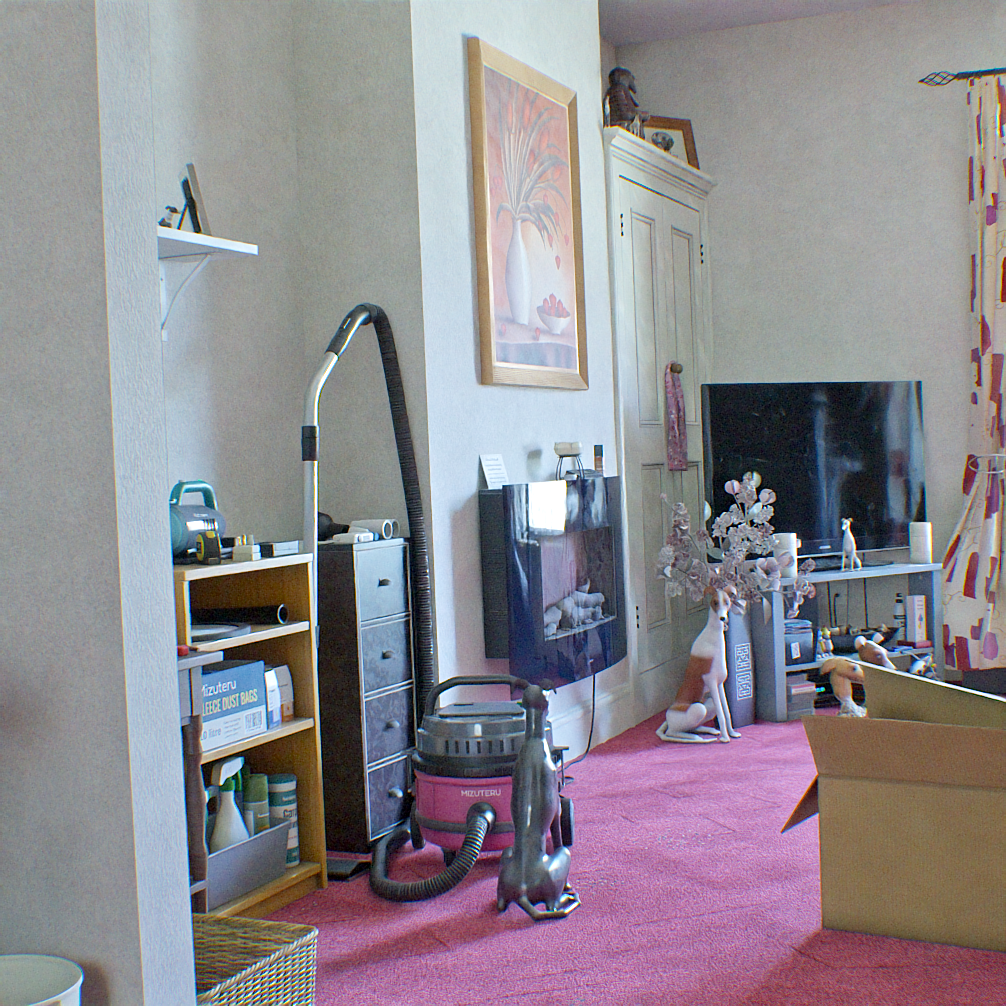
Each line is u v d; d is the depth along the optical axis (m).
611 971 2.758
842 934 2.905
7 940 2.165
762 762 4.549
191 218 3.452
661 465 5.605
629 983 2.690
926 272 5.881
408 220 3.892
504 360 4.300
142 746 2.086
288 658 3.384
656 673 5.487
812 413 5.495
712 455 5.279
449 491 3.998
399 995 2.678
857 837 2.900
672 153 6.139
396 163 3.899
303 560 3.327
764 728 5.101
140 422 2.101
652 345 5.575
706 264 6.204
